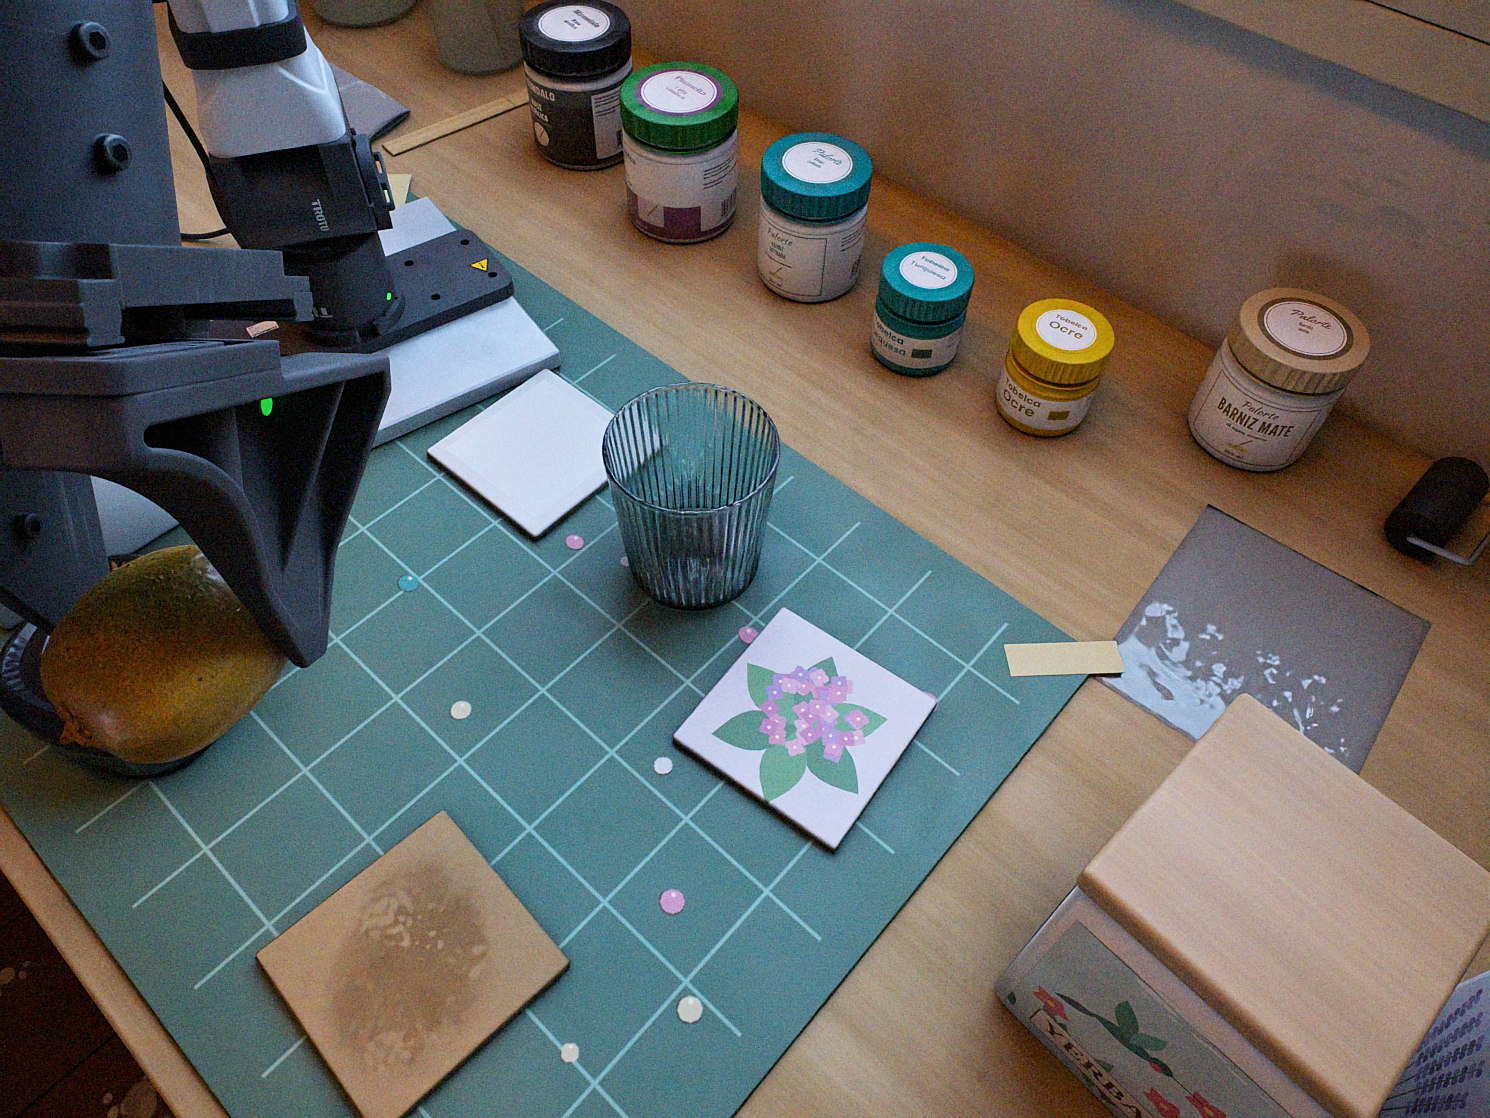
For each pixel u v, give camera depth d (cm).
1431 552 57.9
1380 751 51.9
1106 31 63.2
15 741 49.9
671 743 50.8
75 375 15.4
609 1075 42.0
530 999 43.2
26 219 17.8
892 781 49.9
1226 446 61.9
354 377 23.3
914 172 79.7
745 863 47.3
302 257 59.1
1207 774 34.8
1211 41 59.4
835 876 47.1
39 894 46.0
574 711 51.7
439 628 54.3
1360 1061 29.7
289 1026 42.8
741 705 51.4
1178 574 58.0
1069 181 71.1
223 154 50.6
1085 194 70.8
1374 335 63.2
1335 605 57.0
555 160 78.7
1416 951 31.6
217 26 46.2
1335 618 56.5
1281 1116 32.0
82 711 23.4
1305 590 57.6
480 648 53.7
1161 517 60.4
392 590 55.7
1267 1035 30.1
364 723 51.0
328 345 63.1
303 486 23.6
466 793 49.0
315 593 26.1
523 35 72.6
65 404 15.7
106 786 48.7
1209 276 68.2
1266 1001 30.6
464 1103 41.3
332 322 62.1
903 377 66.7
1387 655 55.2
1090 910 34.0
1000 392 63.9
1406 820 34.1
